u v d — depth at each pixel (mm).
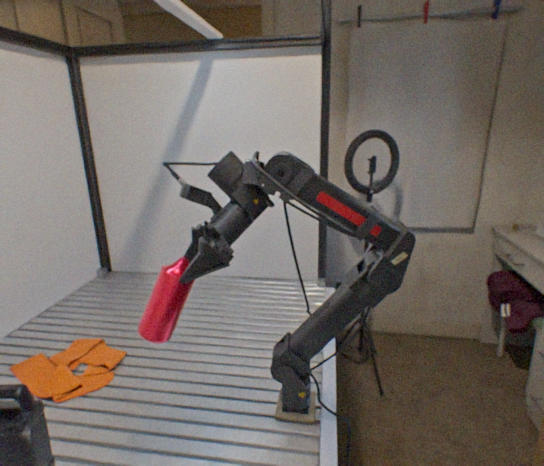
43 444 577
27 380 828
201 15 3483
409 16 1786
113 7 1983
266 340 973
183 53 1176
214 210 588
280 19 1932
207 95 1202
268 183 576
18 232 1044
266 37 1096
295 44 1090
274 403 759
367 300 629
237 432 683
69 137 1238
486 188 1993
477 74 1809
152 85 1221
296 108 1169
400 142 1960
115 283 1345
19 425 531
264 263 1342
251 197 592
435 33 1778
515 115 1870
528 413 1646
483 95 1828
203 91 1200
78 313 1138
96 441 669
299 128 1186
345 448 1502
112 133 1291
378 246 603
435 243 2125
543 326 1519
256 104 1185
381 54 1857
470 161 1920
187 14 869
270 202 615
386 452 1480
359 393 1804
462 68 1803
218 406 746
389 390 1820
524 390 1802
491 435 1550
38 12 1474
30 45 1036
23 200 1058
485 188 1993
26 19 1416
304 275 1330
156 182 1318
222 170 583
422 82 1855
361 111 1935
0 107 978
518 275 1824
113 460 630
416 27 1790
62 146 1207
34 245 1102
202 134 1241
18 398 534
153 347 949
